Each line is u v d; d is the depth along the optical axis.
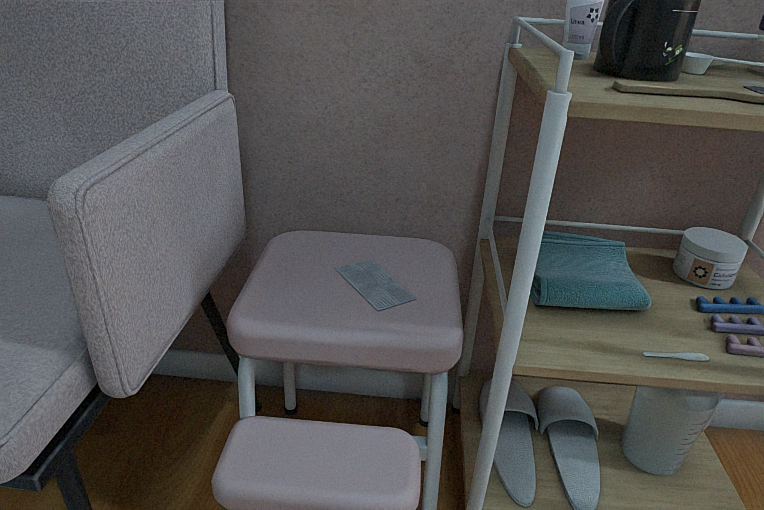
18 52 0.760
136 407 1.059
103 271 0.472
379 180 0.892
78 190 0.433
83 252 0.451
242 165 0.900
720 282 0.770
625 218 0.886
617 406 0.981
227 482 0.491
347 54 0.798
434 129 0.842
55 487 0.891
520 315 0.577
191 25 0.720
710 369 0.619
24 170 0.824
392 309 0.681
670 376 0.606
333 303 0.687
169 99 0.760
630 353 0.640
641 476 0.846
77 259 0.453
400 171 0.881
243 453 0.518
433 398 0.682
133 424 1.020
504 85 0.766
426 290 0.724
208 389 1.112
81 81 0.765
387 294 0.709
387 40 0.783
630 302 0.691
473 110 0.822
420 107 0.827
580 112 0.470
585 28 0.653
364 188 0.901
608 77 0.572
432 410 0.690
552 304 0.700
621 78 0.571
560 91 0.465
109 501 0.874
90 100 0.776
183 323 0.641
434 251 0.821
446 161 0.866
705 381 0.603
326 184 0.904
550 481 0.831
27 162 0.819
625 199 0.870
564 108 0.467
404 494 0.489
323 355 0.648
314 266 0.766
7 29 0.746
